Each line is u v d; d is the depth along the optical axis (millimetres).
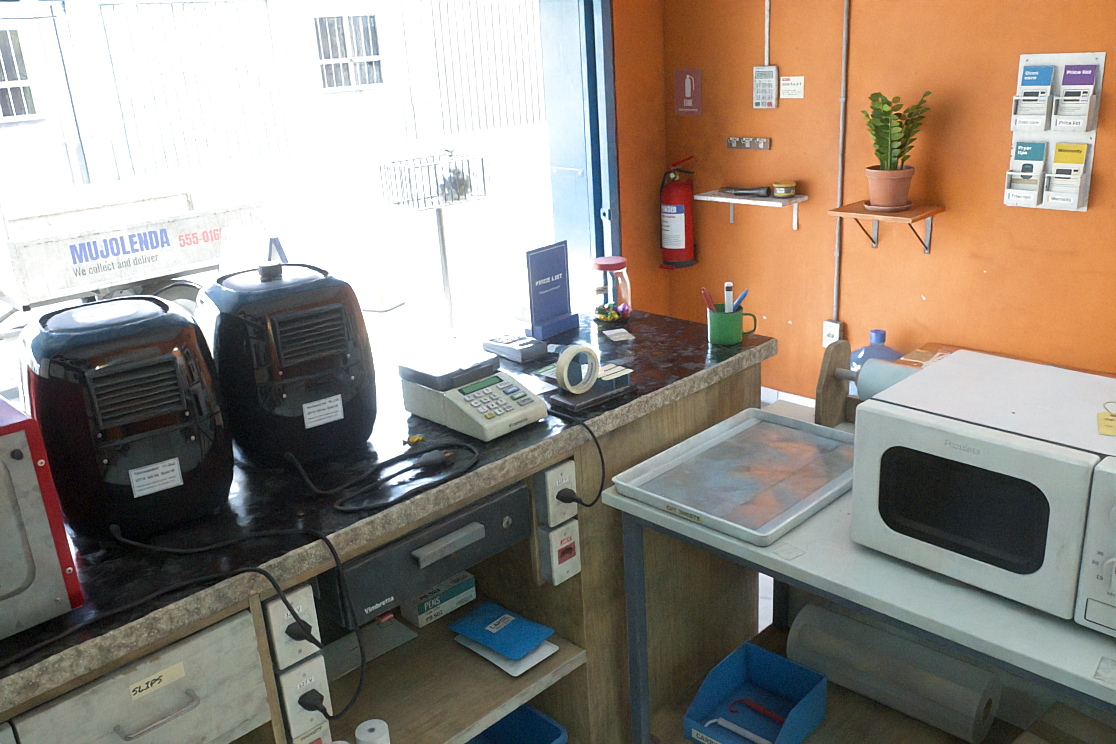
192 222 5446
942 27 3474
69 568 1260
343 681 1950
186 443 1455
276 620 1441
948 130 3560
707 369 2064
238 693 1413
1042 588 1371
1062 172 3289
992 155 3472
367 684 1937
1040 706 1989
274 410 1616
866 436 1519
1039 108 3277
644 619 1958
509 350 2188
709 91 4261
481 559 1709
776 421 2101
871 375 1948
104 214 6115
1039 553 1364
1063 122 3218
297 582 1464
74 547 1470
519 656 1921
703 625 2307
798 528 1683
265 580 1389
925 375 1618
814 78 3885
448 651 2025
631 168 4399
